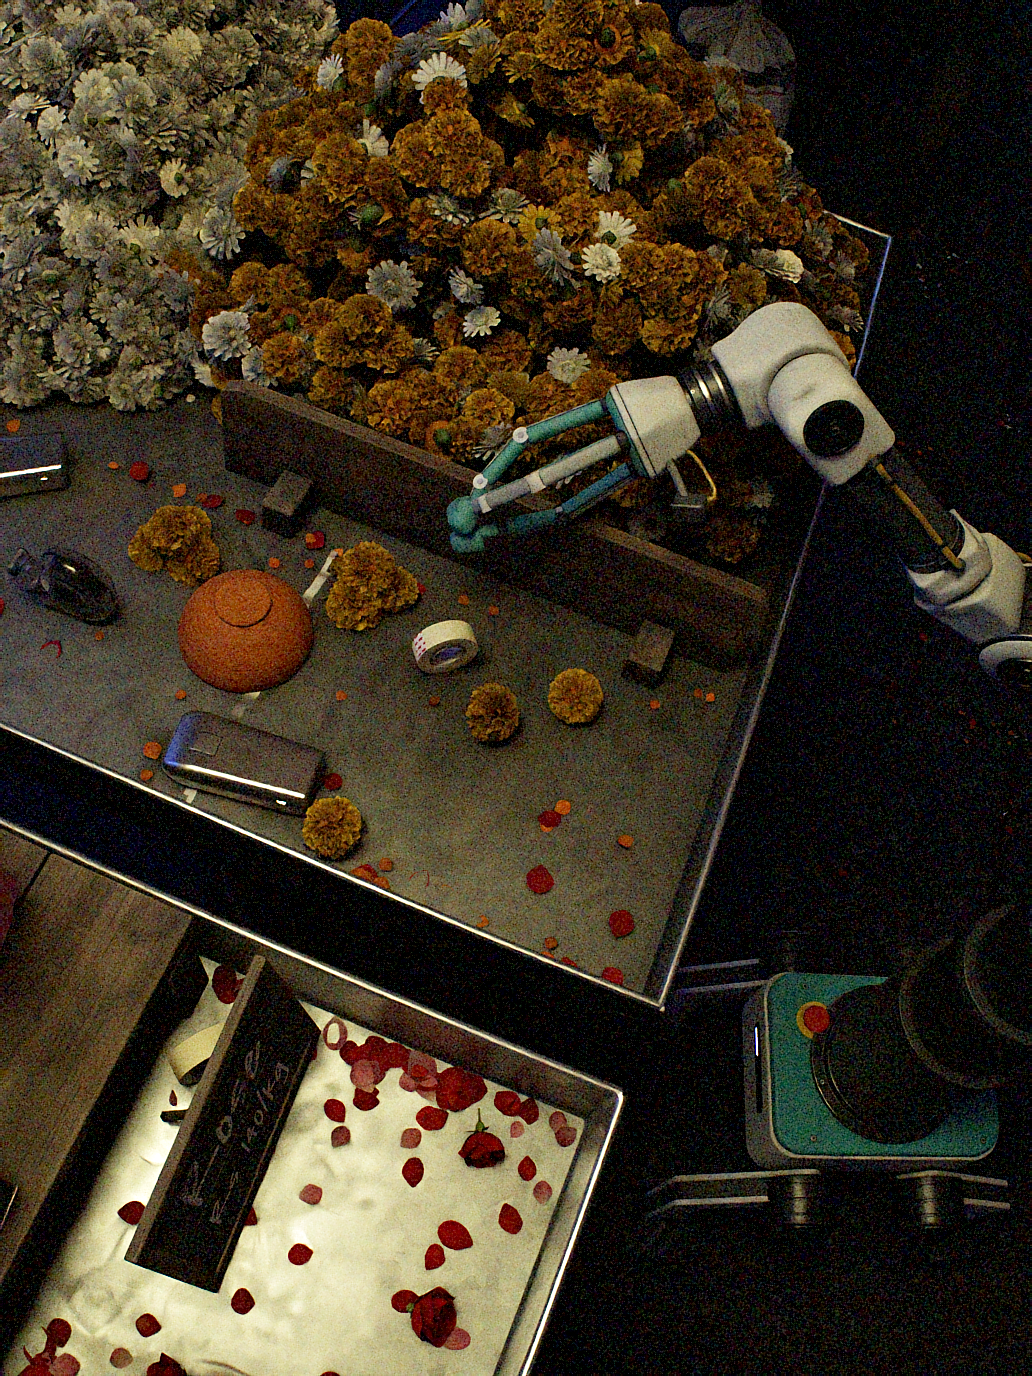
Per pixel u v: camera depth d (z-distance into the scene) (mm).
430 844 954
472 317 1045
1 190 1038
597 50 935
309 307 1063
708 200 965
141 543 1039
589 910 944
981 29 2357
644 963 927
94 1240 752
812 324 868
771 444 1022
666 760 1022
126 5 1041
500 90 989
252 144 1081
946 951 1114
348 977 780
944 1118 1321
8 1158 670
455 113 938
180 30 1070
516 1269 781
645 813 994
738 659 1086
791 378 841
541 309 1029
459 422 1022
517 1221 795
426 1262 775
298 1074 816
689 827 993
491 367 1074
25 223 1050
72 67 1021
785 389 843
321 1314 750
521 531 974
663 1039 1672
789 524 1177
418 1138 817
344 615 1026
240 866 936
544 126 1021
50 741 952
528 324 1080
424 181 962
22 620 1006
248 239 1101
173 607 1033
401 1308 757
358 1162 804
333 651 1032
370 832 952
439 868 945
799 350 852
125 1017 723
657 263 968
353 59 1059
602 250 962
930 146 2622
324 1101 822
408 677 1029
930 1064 1126
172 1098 807
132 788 861
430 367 1109
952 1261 1560
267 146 1071
